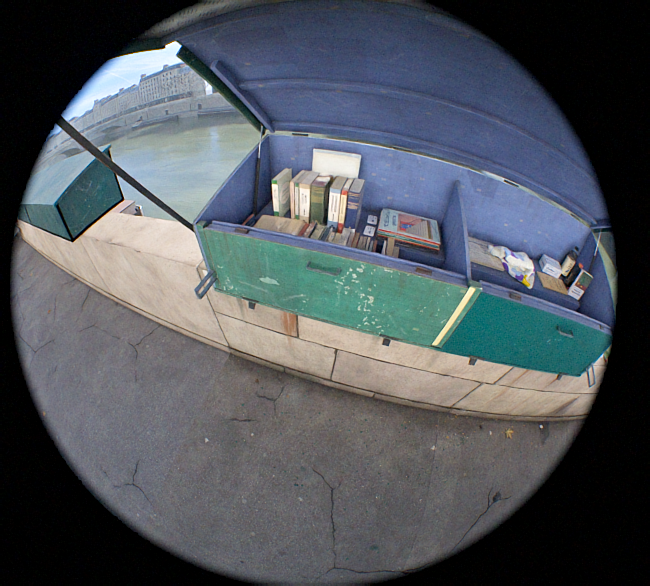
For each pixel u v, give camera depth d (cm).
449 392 135.3
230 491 116.2
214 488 116.0
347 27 39.2
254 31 43.4
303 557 86.8
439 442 139.5
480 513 94.2
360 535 98.2
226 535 93.5
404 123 82.9
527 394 115.0
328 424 152.0
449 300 74.0
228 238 85.4
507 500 94.3
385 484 122.4
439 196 112.4
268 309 128.3
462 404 142.6
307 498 117.0
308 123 101.5
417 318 84.1
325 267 81.1
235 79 69.6
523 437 129.3
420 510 106.6
